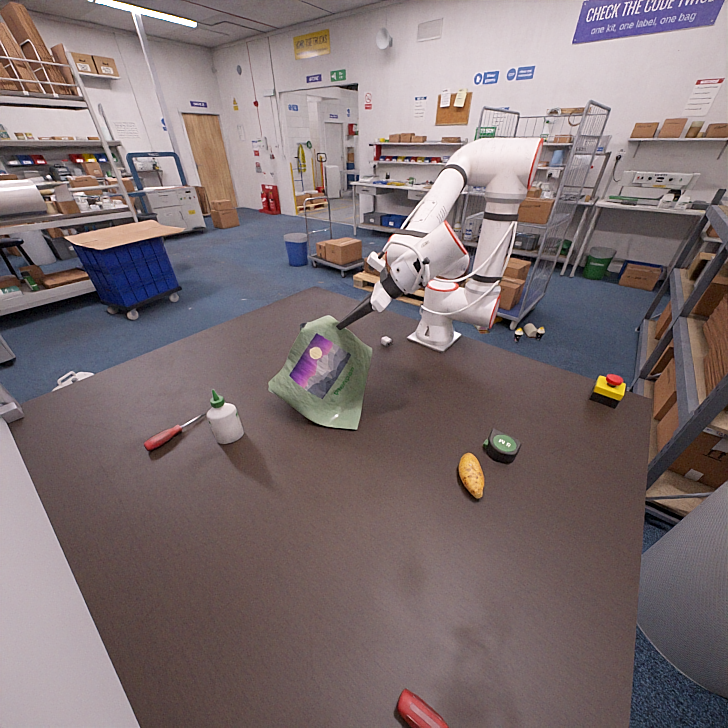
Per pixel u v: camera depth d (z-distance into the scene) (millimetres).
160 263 3252
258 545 605
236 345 1198
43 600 412
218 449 793
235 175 8215
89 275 3036
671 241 3900
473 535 621
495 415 893
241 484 712
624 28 3352
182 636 493
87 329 3014
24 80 2556
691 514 1047
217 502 677
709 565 924
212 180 7891
